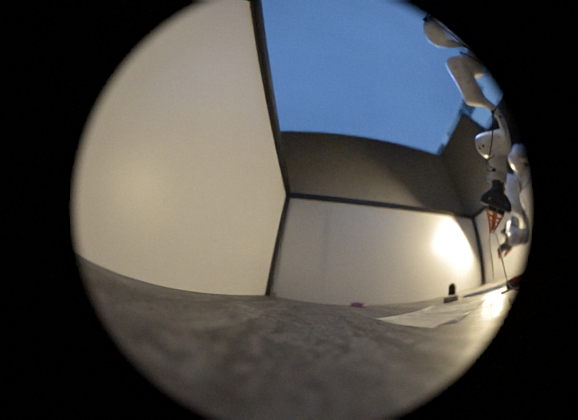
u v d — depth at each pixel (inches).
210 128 10.64
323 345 5.03
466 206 42.57
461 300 11.55
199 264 11.08
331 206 41.70
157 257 6.75
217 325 4.90
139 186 5.36
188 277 9.57
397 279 30.82
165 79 4.69
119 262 3.85
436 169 56.75
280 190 36.60
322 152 62.60
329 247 36.22
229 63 9.73
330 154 61.81
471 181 39.18
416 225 37.27
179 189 8.65
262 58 14.29
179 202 8.77
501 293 4.56
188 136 8.50
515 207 8.29
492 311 2.71
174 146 7.47
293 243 37.15
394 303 28.01
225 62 9.16
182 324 3.45
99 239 2.75
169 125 6.55
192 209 10.20
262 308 12.66
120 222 4.18
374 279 31.55
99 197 2.80
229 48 8.62
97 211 2.70
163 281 6.97
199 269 11.04
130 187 4.74
